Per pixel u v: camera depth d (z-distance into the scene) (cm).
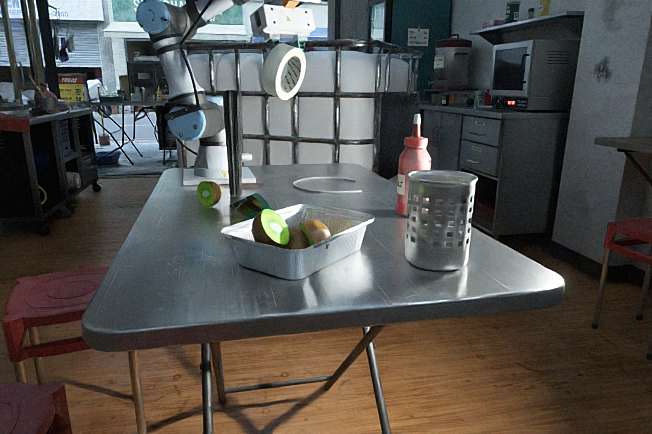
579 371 173.6
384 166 240.0
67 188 367.1
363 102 220.1
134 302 57.1
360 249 76.1
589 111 258.8
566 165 278.5
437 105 363.7
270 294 59.6
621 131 238.3
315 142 226.6
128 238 80.6
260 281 63.5
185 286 61.7
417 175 71.3
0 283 245.8
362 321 56.8
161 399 156.5
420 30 436.8
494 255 73.9
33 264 271.8
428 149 374.4
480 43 394.7
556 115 277.0
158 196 110.7
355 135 223.0
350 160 226.1
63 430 87.1
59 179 359.6
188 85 112.4
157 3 106.5
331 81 219.2
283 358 180.4
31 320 111.8
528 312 218.5
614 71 240.9
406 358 181.0
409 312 57.9
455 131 328.4
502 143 276.1
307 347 188.1
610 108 244.5
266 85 99.7
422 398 157.9
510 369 174.5
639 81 226.9
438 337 196.3
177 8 113.9
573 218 274.7
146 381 165.9
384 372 172.1
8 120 294.8
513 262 71.0
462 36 424.0
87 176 419.6
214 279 64.0
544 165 284.3
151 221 90.6
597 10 250.1
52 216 369.5
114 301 57.4
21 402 82.0
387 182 128.5
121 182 497.8
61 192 362.3
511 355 183.5
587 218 263.9
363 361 178.8
